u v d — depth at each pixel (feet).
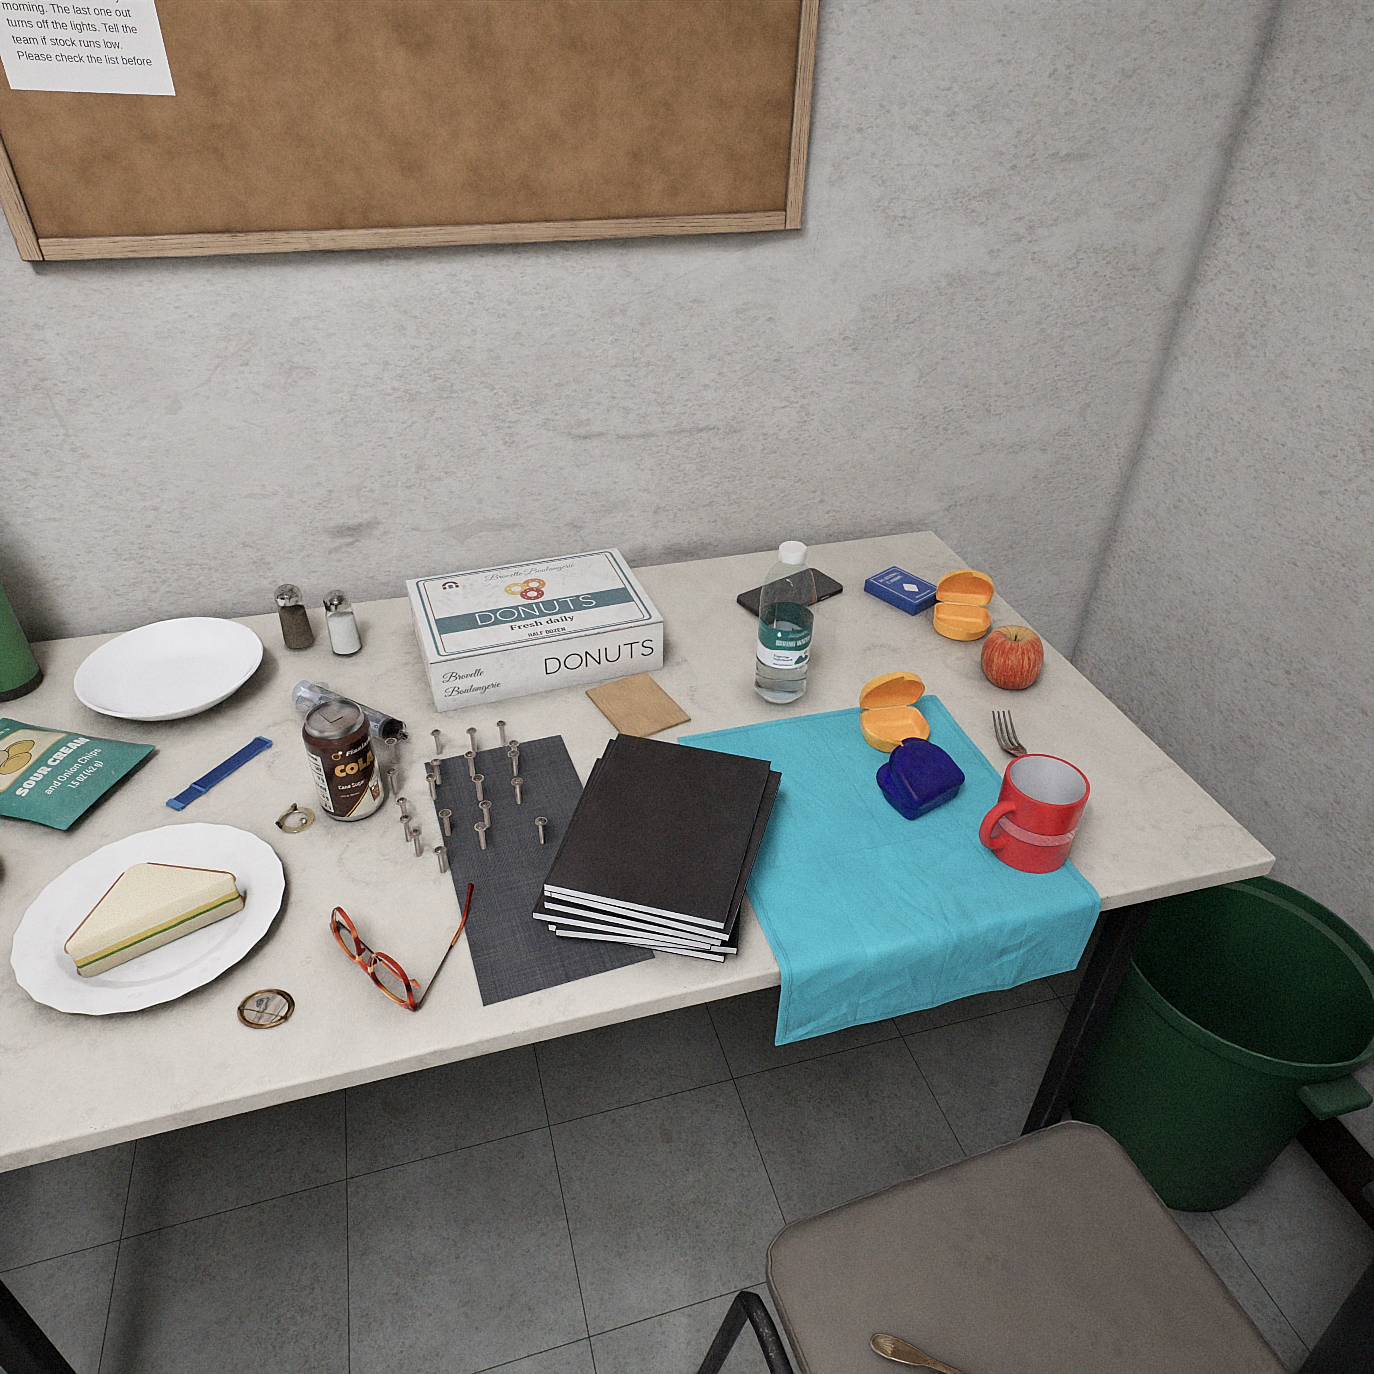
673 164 4.019
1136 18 4.246
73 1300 4.536
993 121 4.321
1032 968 3.398
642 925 3.021
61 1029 2.842
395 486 4.517
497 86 3.704
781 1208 4.884
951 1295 3.156
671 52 3.796
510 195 3.921
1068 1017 4.298
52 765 3.575
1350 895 4.692
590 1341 4.417
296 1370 4.322
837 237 4.419
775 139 4.071
